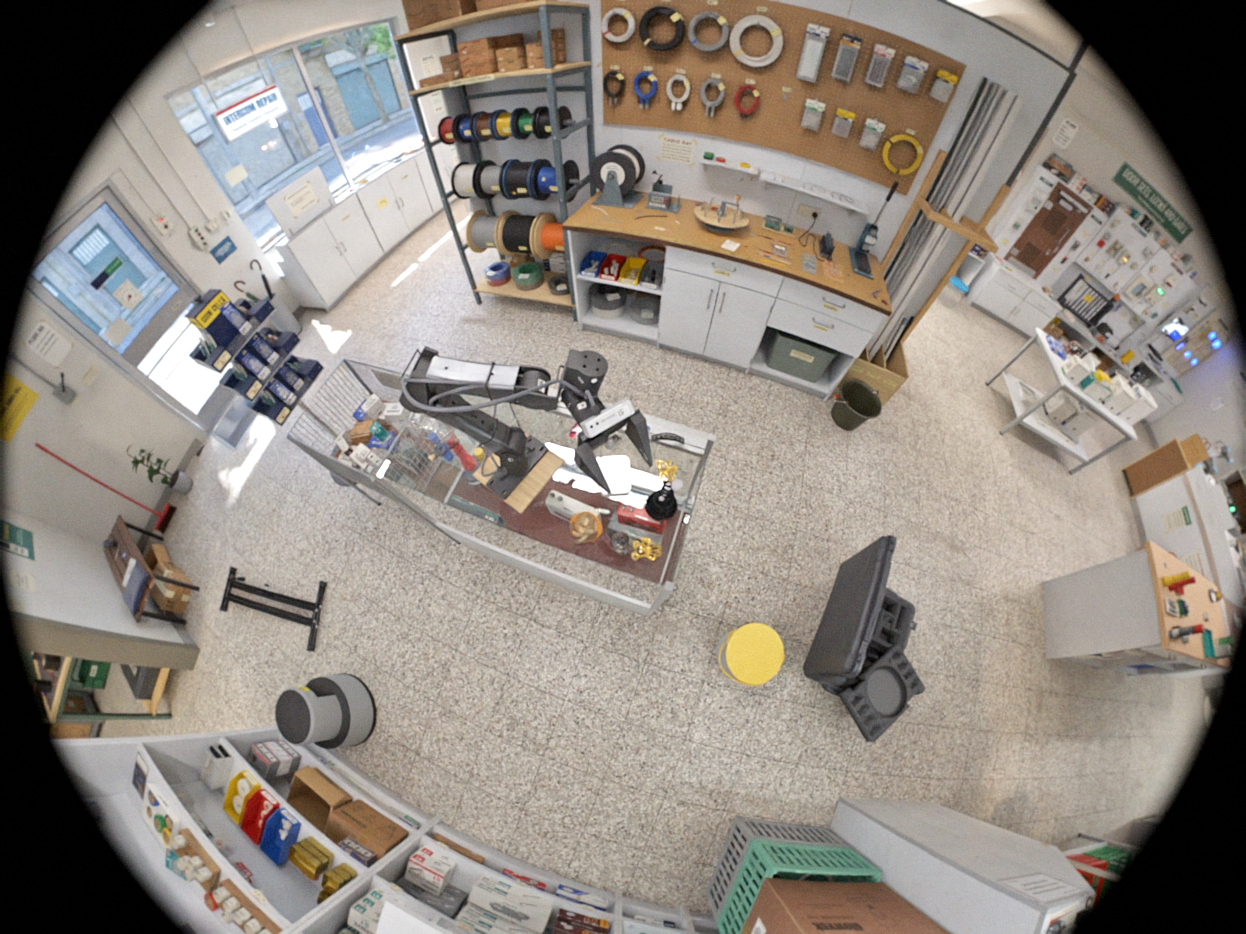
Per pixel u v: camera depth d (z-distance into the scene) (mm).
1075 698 1271
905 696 1265
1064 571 1695
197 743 685
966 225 1221
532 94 1488
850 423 2090
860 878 838
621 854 1183
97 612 822
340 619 1614
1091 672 1325
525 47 1061
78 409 968
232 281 1964
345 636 1576
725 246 1642
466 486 1479
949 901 471
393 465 1205
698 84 1259
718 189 1796
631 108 1467
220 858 372
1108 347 2355
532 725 1456
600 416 586
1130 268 1640
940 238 1400
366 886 635
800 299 1692
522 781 1333
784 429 2173
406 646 1584
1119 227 1462
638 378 2325
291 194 1875
